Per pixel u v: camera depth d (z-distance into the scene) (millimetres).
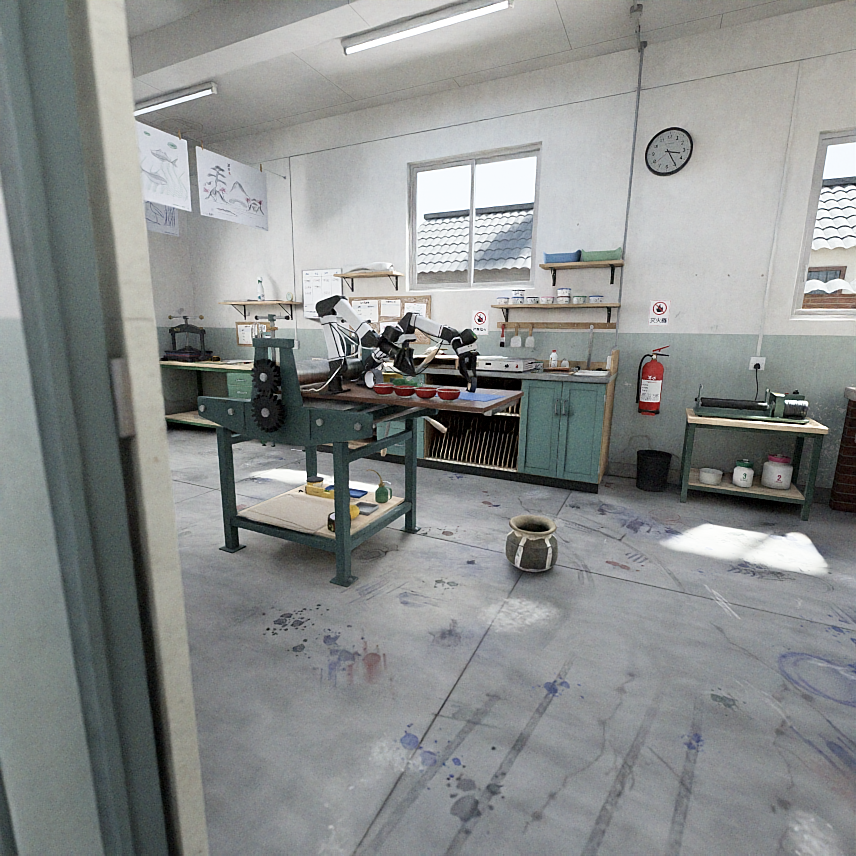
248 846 1062
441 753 1303
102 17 548
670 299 3472
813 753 1318
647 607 2012
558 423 3392
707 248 3319
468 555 2458
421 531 2744
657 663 1670
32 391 550
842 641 1804
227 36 2920
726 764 1281
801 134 2998
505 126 3768
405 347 1995
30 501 561
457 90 3883
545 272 3826
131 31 3194
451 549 2523
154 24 3117
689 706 1479
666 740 1354
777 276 3174
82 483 568
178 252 5418
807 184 3026
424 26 3019
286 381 2120
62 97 523
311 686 1541
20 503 552
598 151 3511
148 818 709
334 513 2309
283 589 2113
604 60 3396
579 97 3505
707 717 1437
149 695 754
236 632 1810
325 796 1178
